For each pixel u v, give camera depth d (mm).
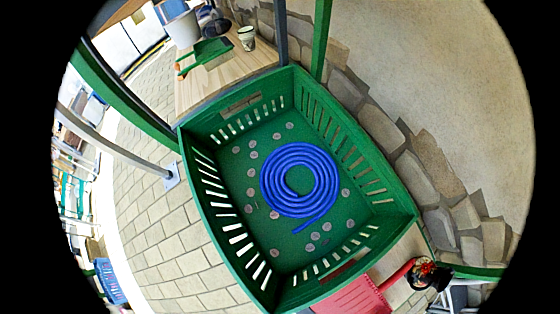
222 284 391
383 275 265
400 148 471
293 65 296
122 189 517
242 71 516
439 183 324
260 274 210
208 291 372
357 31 332
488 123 114
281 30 386
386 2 185
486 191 141
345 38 391
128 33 677
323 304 243
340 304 239
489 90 84
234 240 318
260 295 155
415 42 206
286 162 367
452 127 225
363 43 348
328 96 259
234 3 905
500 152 90
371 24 275
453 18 75
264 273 225
